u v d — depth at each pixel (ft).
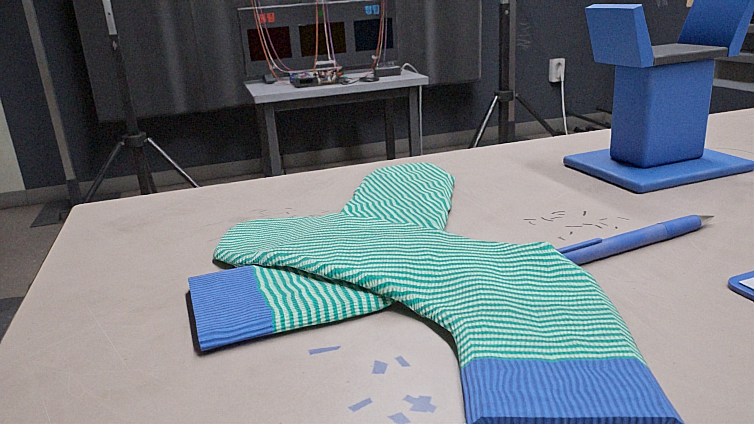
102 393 0.815
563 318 0.867
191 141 9.941
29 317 1.030
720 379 0.760
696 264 1.056
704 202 1.330
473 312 0.881
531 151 1.809
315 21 7.394
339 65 7.647
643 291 0.979
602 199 1.388
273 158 6.922
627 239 1.109
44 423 0.763
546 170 1.622
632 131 1.500
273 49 7.352
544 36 11.161
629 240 1.109
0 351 0.932
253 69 7.362
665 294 0.966
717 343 0.832
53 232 8.266
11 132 9.143
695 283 0.993
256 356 0.874
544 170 1.624
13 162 9.280
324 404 0.763
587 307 0.891
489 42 10.889
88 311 1.037
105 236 1.369
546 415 0.676
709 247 1.116
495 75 11.125
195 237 1.328
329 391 0.787
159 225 1.414
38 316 1.031
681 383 0.757
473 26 9.892
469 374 0.763
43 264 1.241
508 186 1.518
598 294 0.922
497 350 0.796
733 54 1.452
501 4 7.749
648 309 0.927
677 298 0.952
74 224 1.458
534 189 1.484
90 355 0.905
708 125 1.966
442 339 0.885
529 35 11.069
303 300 0.965
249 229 1.271
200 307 0.964
